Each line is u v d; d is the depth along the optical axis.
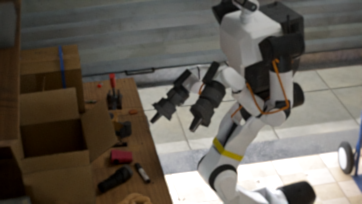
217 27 3.681
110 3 3.516
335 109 4.813
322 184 4.051
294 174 4.151
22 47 3.531
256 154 4.354
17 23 2.591
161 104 3.193
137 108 3.267
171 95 3.188
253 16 2.875
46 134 2.801
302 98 3.139
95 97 3.372
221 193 3.147
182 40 3.692
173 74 3.761
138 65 3.701
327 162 4.249
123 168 2.745
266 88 2.996
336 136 4.506
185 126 4.674
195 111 2.708
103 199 2.659
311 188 3.448
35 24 3.488
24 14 3.463
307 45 3.832
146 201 2.599
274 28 2.834
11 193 2.702
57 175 2.505
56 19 3.495
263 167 4.227
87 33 3.567
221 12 3.064
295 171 4.178
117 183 2.715
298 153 4.348
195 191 4.036
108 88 3.449
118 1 3.515
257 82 2.933
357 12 3.800
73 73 3.137
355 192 3.968
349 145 4.042
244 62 2.860
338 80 5.190
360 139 3.966
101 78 3.694
